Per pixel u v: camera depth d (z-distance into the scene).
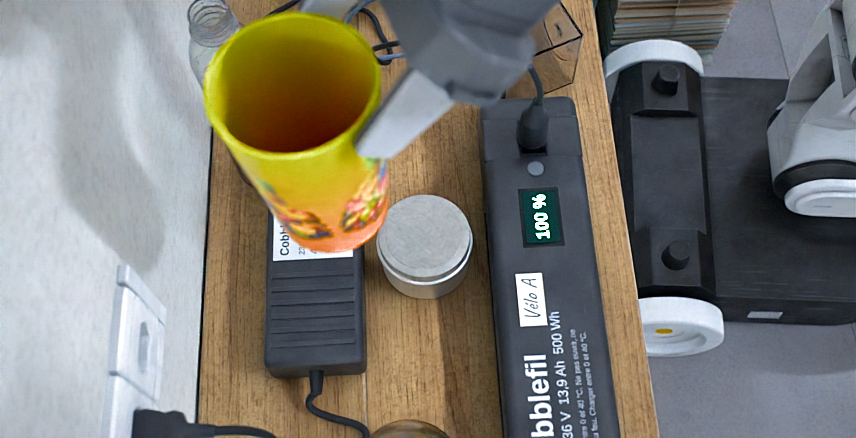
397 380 0.772
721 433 1.643
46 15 0.507
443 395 0.766
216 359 0.782
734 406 1.663
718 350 1.707
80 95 0.551
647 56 1.745
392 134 0.404
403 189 0.847
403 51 0.360
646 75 1.708
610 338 0.784
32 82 0.484
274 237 0.776
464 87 0.360
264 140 0.496
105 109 0.593
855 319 1.660
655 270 1.546
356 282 0.759
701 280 1.539
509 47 0.365
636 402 0.761
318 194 0.444
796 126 1.472
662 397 1.672
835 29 1.317
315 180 0.429
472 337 0.786
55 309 0.497
